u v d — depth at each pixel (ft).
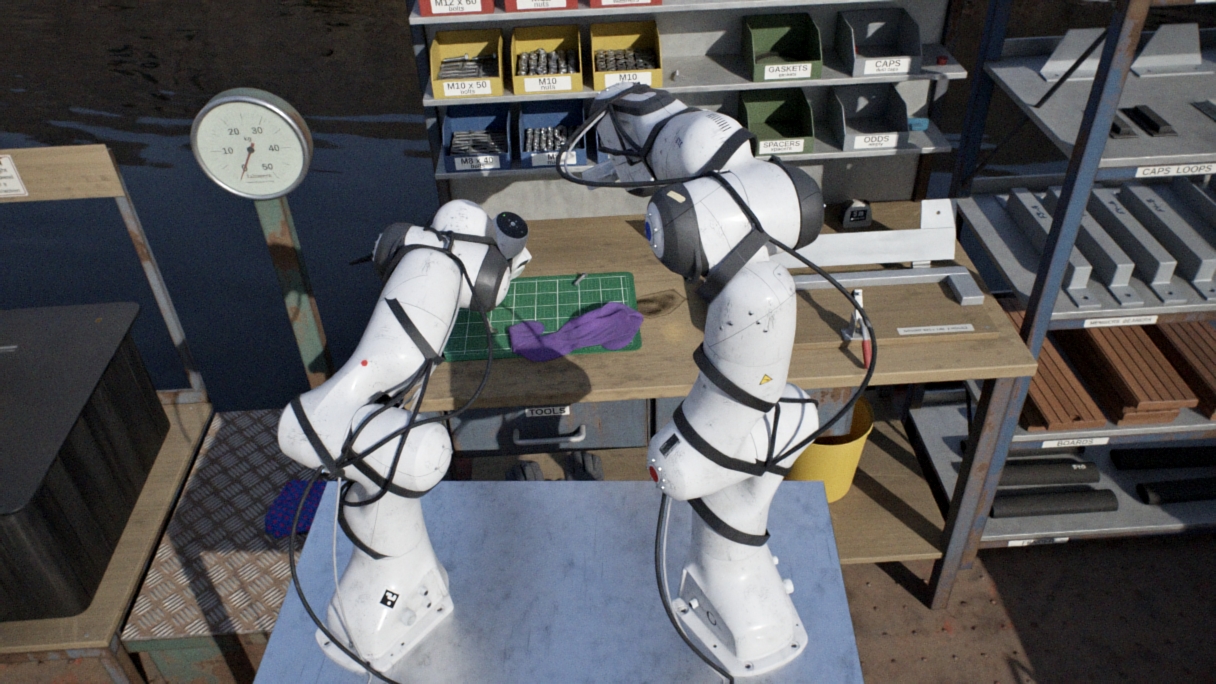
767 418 4.094
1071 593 8.122
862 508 8.025
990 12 7.039
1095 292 6.814
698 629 4.659
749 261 3.570
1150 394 7.128
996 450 7.435
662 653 4.592
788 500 5.354
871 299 6.792
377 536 4.421
